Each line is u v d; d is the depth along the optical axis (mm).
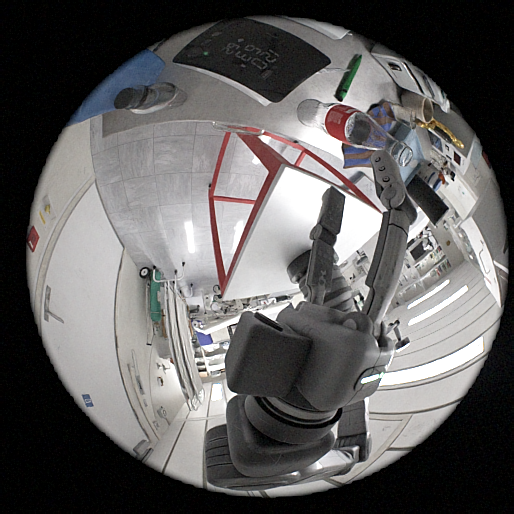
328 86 107
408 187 328
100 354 377
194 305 3217
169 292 1481
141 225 1074
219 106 118
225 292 556
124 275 1106
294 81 77
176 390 1444
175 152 732
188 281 2216
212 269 2160
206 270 2127
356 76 76
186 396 893
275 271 526
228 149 876
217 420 923
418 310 1733
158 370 1232
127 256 1220
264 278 547
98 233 647
